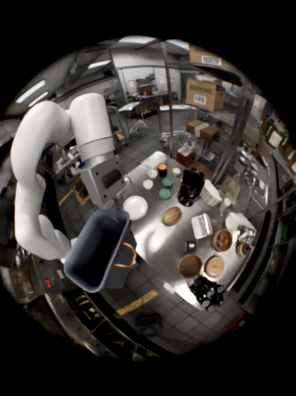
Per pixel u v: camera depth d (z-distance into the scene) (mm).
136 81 2263
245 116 221
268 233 895
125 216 266
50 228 270
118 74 1756
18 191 125
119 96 2723
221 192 1086
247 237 439
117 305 978
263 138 260
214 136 729
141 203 777
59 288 655
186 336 500
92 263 249
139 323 704
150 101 3328
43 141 92
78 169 1653
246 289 631
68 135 161
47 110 69
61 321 294
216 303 210
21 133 62
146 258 603
